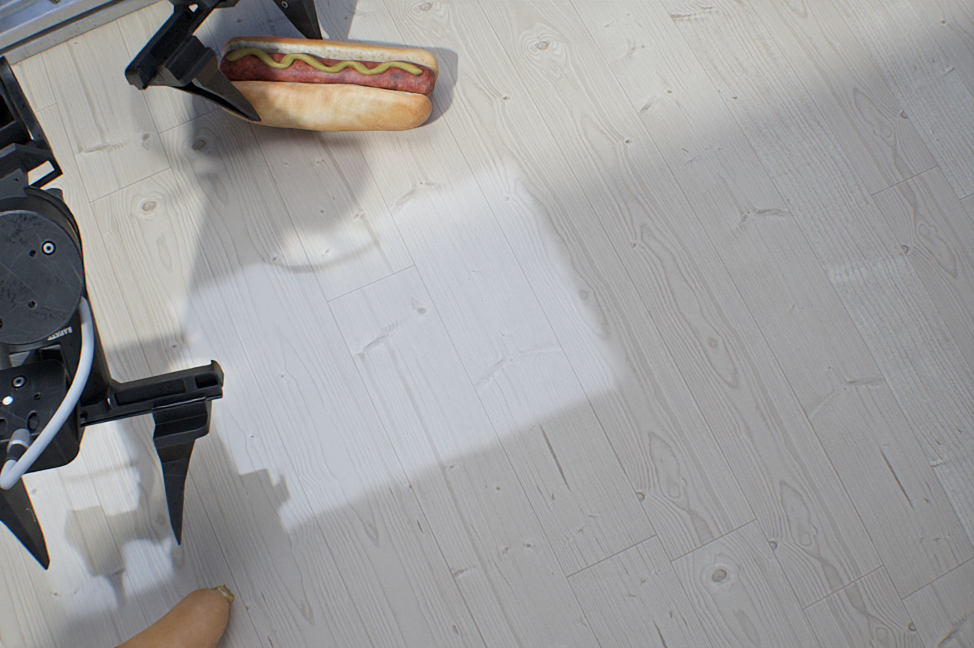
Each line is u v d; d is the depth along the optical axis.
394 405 0.789
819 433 0.788
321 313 0.809
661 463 0.780
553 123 0.860
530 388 0.795
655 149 0.855
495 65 0.875
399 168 0.845
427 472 0.775
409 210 0.835
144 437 0.777
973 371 0.805
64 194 0.834
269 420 0.784
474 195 0.840
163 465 0.643
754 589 0.753
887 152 0.860
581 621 0.745
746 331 0.811
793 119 0.866
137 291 0.811
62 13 0.846
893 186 0.851
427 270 0.820
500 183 0.843
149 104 0.859
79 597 0.741
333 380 0.794
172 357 0.796
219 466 0.773
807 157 0.856
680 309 0.815
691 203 0.842
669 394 0.795
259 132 0.853
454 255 0.824
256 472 0.772
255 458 0.775
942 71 0.886
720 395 0.796
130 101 0.860
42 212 0.531
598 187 0.844
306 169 0.844
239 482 0.769
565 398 0.793
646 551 0.761
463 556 0.757
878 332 0.813
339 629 0.740
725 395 0.796
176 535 0.667
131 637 0.734
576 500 0.771
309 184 0.840
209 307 0.808
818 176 0.851
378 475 0.773
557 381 0.797
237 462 0.774
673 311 0.815
